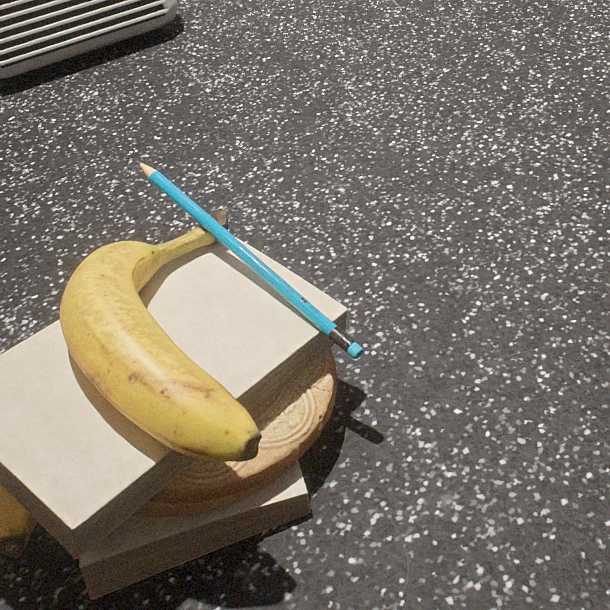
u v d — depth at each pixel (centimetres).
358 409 53.9
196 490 45.3
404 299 61.8
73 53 98.6
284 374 50.2
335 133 82.0
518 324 58.6
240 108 88.0
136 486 42.8
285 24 104.6
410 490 48.8
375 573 45.0
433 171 75.0
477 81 87.8
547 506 47.1
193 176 78.1
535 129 79.1
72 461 42.8
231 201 74.2
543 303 60.1
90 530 41.3
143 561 45.6
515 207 69.5
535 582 43.7
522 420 52.0
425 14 103.0
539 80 86.7
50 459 42.8
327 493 49.2
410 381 55.4
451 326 59.1
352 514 47.9
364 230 69.0
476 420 52.3
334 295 62.9
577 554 44.7
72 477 42.2
